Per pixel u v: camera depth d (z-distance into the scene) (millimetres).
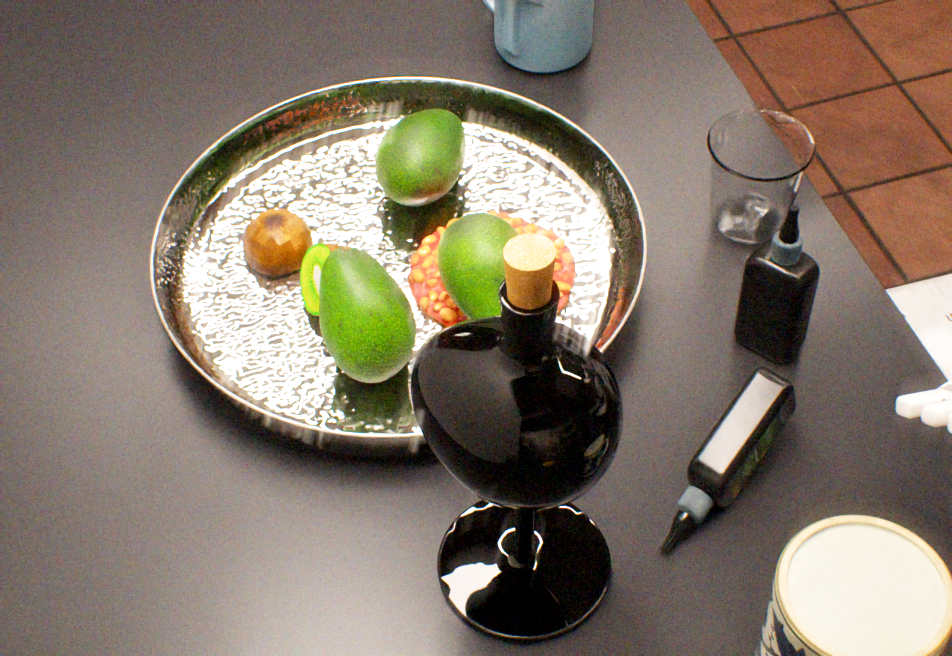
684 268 1181
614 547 1016
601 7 1398
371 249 1198
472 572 997
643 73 1335
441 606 990
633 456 1065
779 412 1016
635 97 1314
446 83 1274
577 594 985
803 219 1213
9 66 1362
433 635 976
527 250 776
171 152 1282
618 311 1139
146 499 1050
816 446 1067
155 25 1396
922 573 869
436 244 1188
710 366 1116
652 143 1275
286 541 1025
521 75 1337
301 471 1063
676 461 1061
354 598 995
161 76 1348
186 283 1176
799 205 1223
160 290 1133
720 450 1004
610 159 1206
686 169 1254
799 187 1237
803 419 1082
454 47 1365
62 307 1169
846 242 1195
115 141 1293
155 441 1083
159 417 1097
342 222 1218
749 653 962
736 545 1015
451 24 1386
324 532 1029
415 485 1053
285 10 1406
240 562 1015
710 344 1130
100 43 1380
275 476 1060
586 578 993
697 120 1293
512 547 1005
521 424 823
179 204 1196
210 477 1061
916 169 2394
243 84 1338
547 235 1191
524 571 992
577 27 1303
